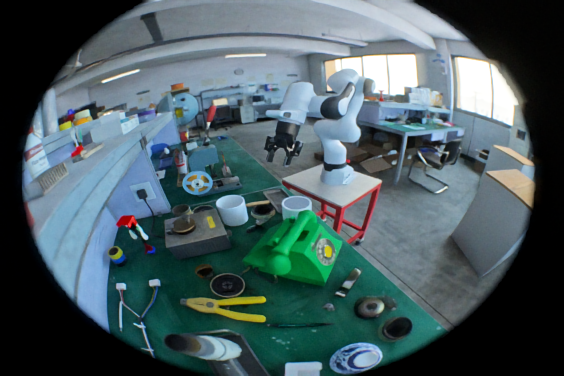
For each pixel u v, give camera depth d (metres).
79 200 0.170
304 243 0.414
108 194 0.268
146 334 0.217
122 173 0.358
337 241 0.494
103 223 0.514
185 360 0.171
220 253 0.532
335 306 0.341
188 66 5.281
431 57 2.321
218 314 0.328
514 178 0.726
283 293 0.395
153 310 0.305
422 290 0.849
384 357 0.160
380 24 1.757
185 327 0.275
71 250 0.115
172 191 0.903
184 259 0.501
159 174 1.116
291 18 2.438
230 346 0.193
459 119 2.769
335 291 0.385
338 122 0.894
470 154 2.786
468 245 0.987
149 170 0.621
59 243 0.098
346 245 0.536
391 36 2.822
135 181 0.614
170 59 4.508
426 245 1.241
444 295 0.731
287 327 0.293
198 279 0.432
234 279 0.424
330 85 0.738
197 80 5.714
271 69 6.445
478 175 2.236
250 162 1.193
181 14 1.598
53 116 0.375
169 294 0.369
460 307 0.560
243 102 6.520
